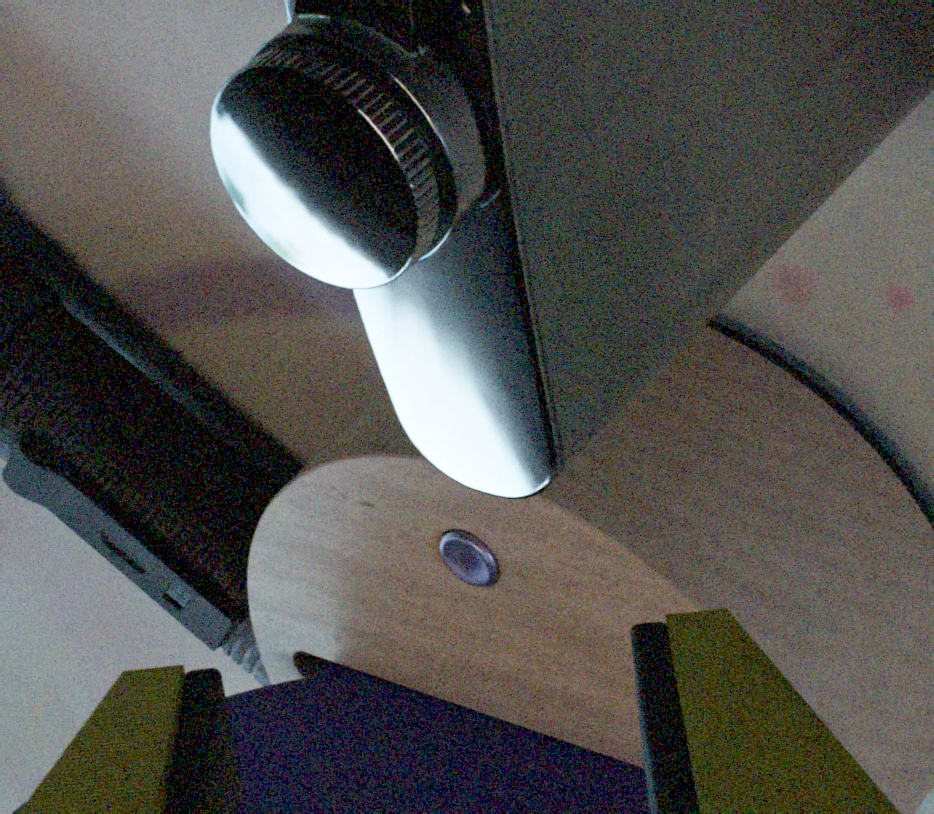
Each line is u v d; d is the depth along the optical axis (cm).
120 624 51.3
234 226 41.9
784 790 12.3
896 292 34.3
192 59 40.1
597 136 25.0
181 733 13.8
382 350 26.4
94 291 45.2
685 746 13.2
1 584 53.2
